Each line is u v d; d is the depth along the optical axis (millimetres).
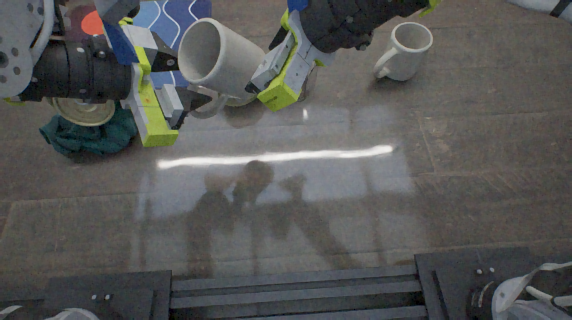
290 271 511
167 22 747
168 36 728
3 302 460
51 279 462
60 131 592
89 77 300
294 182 576
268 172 585
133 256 521
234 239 533
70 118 530
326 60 295
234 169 588
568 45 719
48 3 250
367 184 575
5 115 639
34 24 246
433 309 445
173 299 456
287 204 559
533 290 303
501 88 667
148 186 573
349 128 625
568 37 730
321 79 677
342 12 249
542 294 285
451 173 584
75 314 322
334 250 525
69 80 296
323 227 541
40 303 460
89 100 319
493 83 672
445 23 749
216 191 569
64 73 285
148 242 531
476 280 447
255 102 652
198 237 534
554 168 588
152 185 574
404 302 491
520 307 318
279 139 615
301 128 625
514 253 477
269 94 264
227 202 560
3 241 531
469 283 445
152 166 590
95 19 753
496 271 452
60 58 282
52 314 309
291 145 609
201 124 629
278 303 491
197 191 569
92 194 567
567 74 683
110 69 311
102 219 547
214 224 544
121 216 550
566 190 569
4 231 538
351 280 474
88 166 590
